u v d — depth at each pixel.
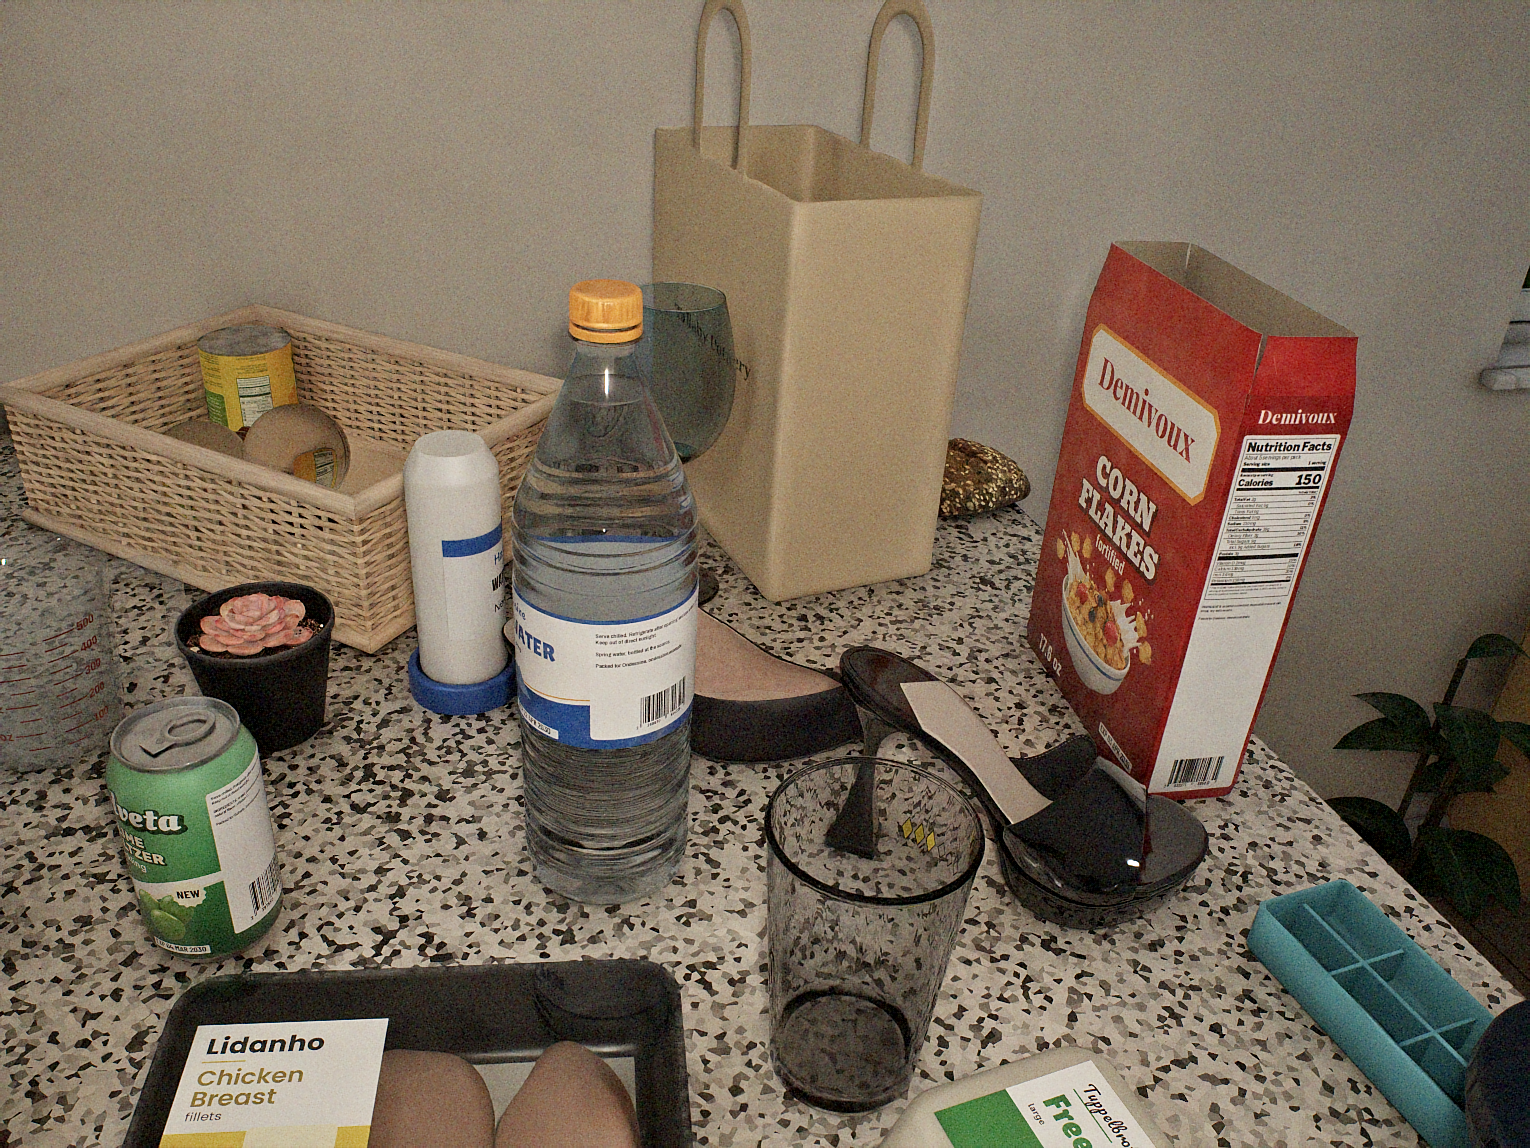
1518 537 1.789
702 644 0.790
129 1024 0.557
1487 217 1.481
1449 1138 0.529
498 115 1.100
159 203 1.053
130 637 0.830
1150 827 0.684
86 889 0.627
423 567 0.739
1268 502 0.647
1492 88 1.392
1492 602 1.845
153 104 1.015
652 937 0.626
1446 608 1.819
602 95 1.118
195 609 0.732
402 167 1.098
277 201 1.081
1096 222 1.329
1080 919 0.640
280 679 0.703
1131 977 0.621
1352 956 0.611
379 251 1.128
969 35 1.188
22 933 0.599
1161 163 1.317
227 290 1.105
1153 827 0.684
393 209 1.113
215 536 0.854
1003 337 1.366
